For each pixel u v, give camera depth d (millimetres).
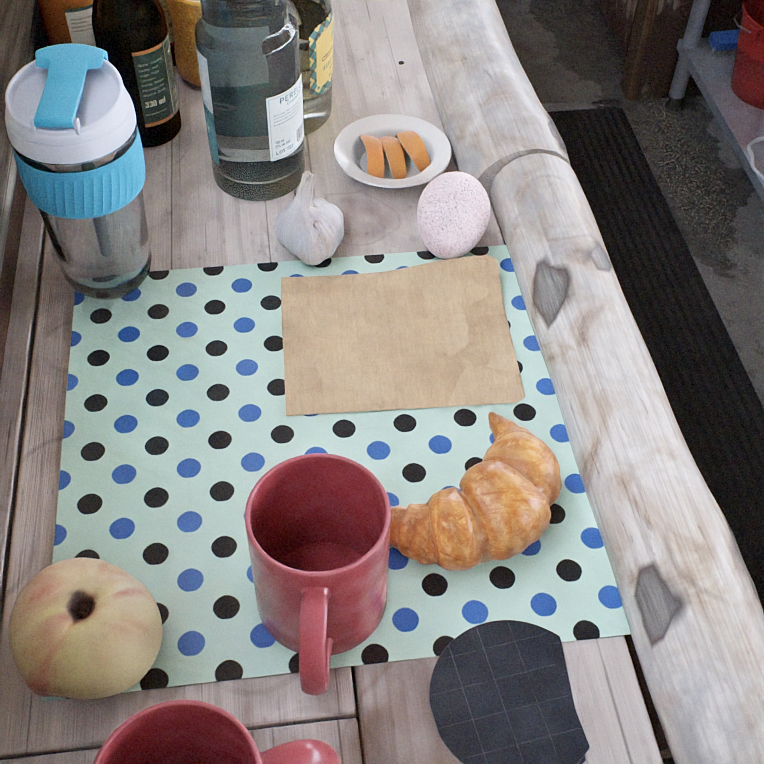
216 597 650
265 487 596
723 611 596
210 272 838
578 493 706
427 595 654
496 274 825
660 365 2042
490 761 587
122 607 567
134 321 801
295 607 581
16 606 575
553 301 774
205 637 632
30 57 937
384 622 641
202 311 809
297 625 597
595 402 710
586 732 601
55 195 709
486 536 641
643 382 713
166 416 742
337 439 732
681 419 1955
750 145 2211
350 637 615
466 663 623
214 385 761
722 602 600
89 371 767
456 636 636
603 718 606
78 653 555
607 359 725
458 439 734
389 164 911
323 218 821
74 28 926
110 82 711
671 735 584
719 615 594
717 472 1876
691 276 2207
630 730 602
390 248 864
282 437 732
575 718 604
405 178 897
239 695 611
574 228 814
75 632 557
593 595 656
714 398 1990
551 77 2683
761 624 603
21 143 685
